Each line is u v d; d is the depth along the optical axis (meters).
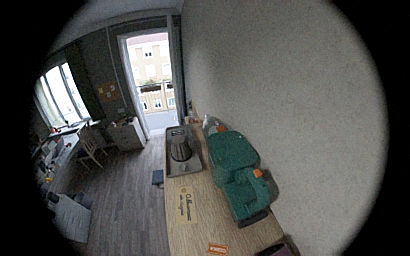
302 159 0.149
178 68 2.011
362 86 0.055
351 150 0.076
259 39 0.182
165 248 1.076
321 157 0.117
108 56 1.435
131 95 2.016
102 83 1.664
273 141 0.212
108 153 2.334
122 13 1.011
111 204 1.430
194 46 0.769
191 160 0.350
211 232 0.196
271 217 0.213
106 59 1.449
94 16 0.733
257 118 0.252
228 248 0.169
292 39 0.119
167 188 0.275
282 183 0.195
